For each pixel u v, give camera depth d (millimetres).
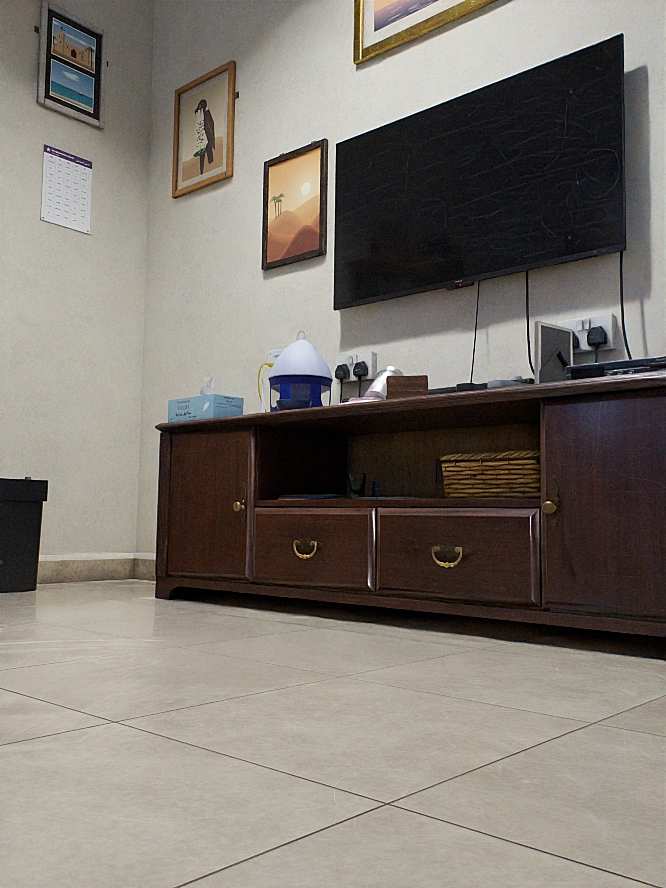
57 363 3214
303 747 943
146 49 3609
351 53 2840
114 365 3404
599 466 1682
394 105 2694
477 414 2085
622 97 2114
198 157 3341
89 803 753
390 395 2103
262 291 3045
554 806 763
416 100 2636
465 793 794
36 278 3168
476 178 2386
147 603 2460
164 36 3585
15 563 2762
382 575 2025
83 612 2214
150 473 3409
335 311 2795
